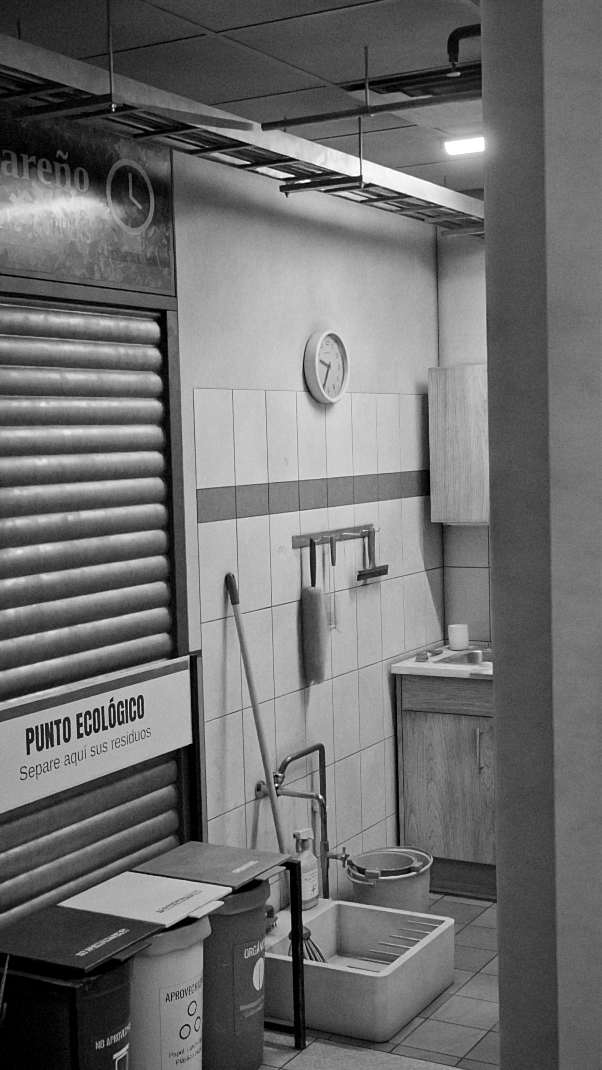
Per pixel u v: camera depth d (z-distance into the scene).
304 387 4.744
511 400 0.347
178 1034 3.565
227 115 3.515
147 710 3.931
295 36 3.373
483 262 5.585
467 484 5.382
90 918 3.491
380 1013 4.050
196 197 4.163
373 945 4.619
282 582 4.622
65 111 3.118
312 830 4.819
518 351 0.345
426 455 5.611
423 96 3.934
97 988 3.249
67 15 3.157
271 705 4.569
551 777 0.349
